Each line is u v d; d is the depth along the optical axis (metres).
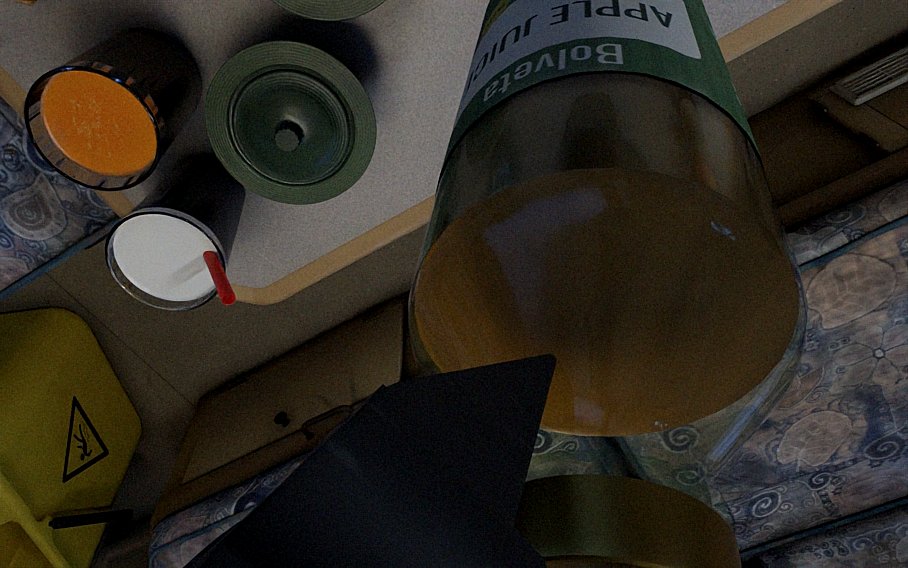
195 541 1.120
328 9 0.352
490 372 0.089
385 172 0.474
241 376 1.499
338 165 0.404
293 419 1.223
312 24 0.416
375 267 1.348
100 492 1.349
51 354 1.274
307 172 0.402
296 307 1.398
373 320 1.333
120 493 1.713
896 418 0.960
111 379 1.452
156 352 1.456
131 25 0.413
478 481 0.066
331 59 0.366
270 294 0.532
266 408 1.303
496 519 0.051
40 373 1.230
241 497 1.102
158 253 0.401
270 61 0.365
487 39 0.209
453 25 0.419
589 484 0.098
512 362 0.098
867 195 0.865
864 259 0.828
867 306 0.852
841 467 1.014
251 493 1.094
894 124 0.955
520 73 0.163
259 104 0.375
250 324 1.420
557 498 0.098
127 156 0.376
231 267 0.515
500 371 0.092
